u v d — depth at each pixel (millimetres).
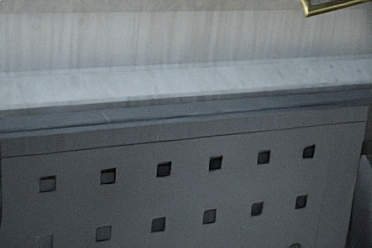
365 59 659
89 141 483
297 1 602
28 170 468
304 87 610
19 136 460
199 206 539
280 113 550
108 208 503
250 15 591
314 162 579
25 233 479
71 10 519
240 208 557
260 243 576
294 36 617
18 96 504
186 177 526
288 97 580
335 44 640
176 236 537
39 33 514
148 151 506
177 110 526
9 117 481
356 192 172
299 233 593
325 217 601
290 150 565
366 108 589
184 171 524
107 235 577
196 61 579
